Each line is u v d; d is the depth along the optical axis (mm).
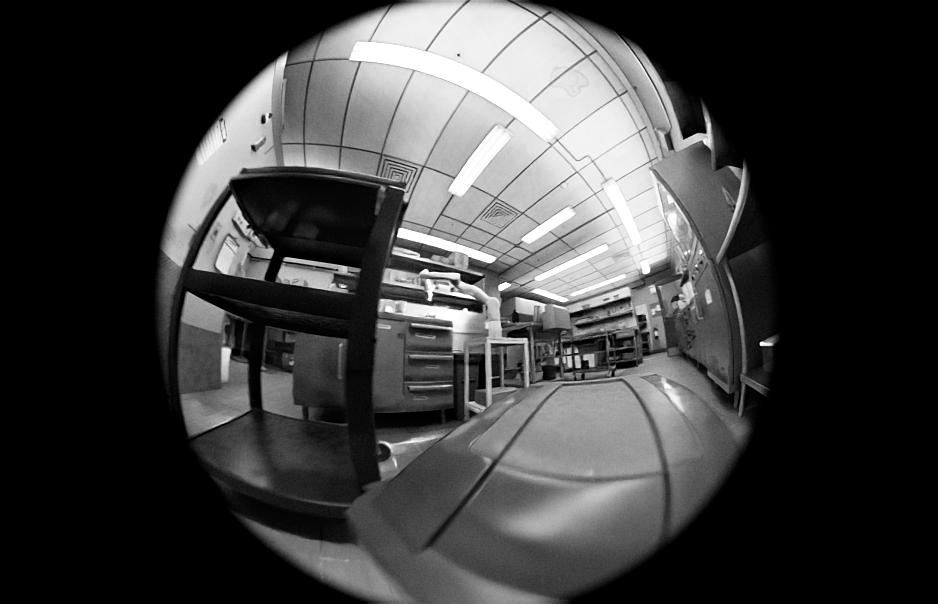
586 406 141
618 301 3794
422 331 1301
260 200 218
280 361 2479
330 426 529
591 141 1226
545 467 76
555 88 704
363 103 819
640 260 3621
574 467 67
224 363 536
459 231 3290
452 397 1276
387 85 691
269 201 241
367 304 312
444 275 1529
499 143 1500
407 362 1180
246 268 2165
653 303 4289
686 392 63
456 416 1333
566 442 93
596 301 4415
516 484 69
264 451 165
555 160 1668
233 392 481
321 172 298
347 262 796
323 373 856
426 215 2823
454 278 1496
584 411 131
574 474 61
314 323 553
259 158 406
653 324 4224
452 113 1159
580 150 1411
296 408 873
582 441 88
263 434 230
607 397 146
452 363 1357
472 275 2620
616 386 180
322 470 240
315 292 263
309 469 216
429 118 1200
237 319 1820
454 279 1496
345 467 296
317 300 263
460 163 1861
